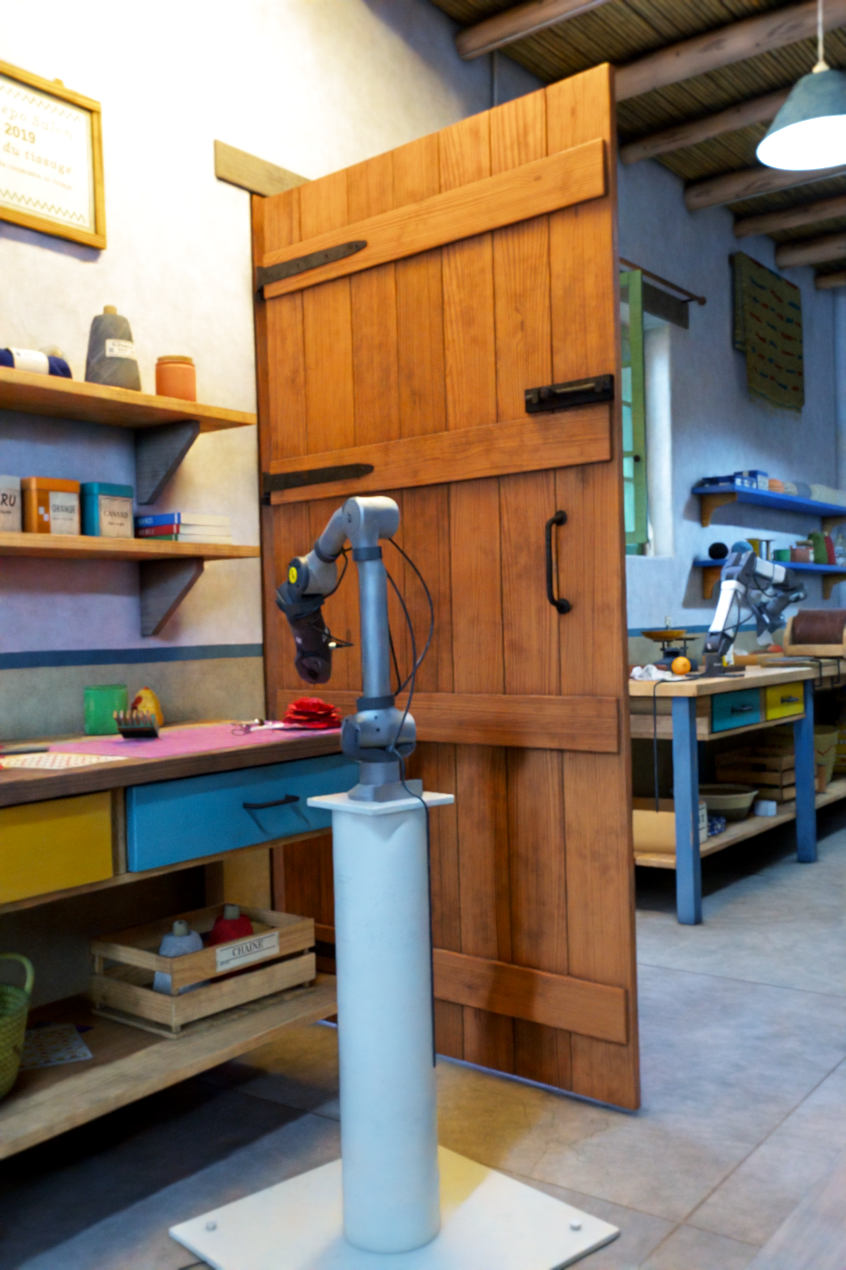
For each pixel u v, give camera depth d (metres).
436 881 2.689
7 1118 1.854
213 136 2.925
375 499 1.910
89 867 1.860
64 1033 2.234
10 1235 1.977
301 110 3.186
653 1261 1.836
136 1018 2.283
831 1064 2.618
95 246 2.607
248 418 2.665
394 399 2.733
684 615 5.139
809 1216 0.531
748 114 4.373
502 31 3.683
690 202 5.187
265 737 2.283
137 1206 2.060
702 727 3.956
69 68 2.584
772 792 4.934
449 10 3.722
